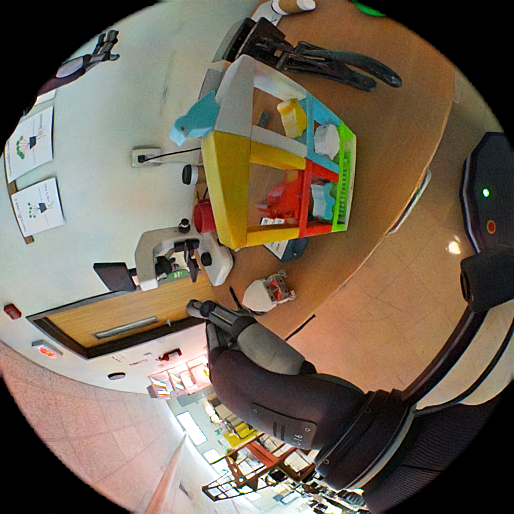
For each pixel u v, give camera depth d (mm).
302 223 134
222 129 66
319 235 245
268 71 60
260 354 85
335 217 170
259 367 80
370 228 178
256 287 303
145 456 1050
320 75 131
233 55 114
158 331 1508
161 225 723
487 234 154
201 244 565
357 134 148
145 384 2618
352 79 101
